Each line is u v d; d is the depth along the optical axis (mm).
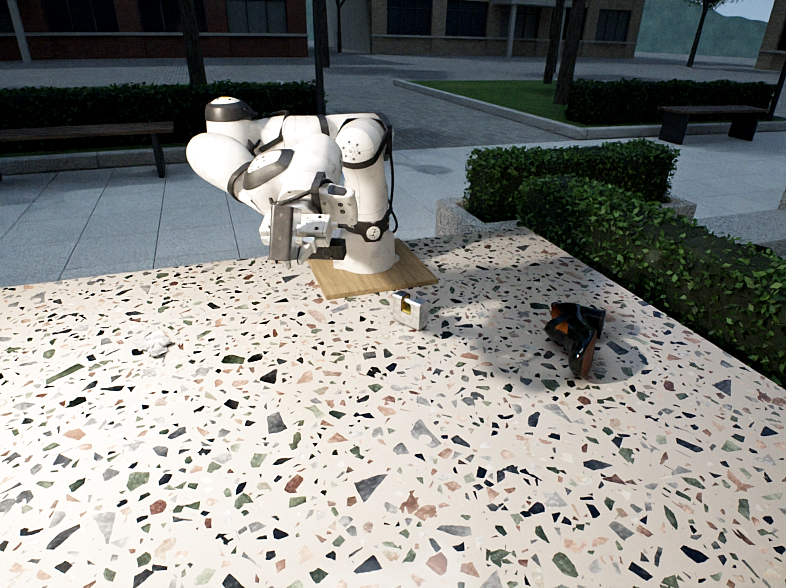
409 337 1082
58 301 1183
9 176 4728
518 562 626
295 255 727
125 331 1075
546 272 1391
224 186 1037
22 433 798
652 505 706
